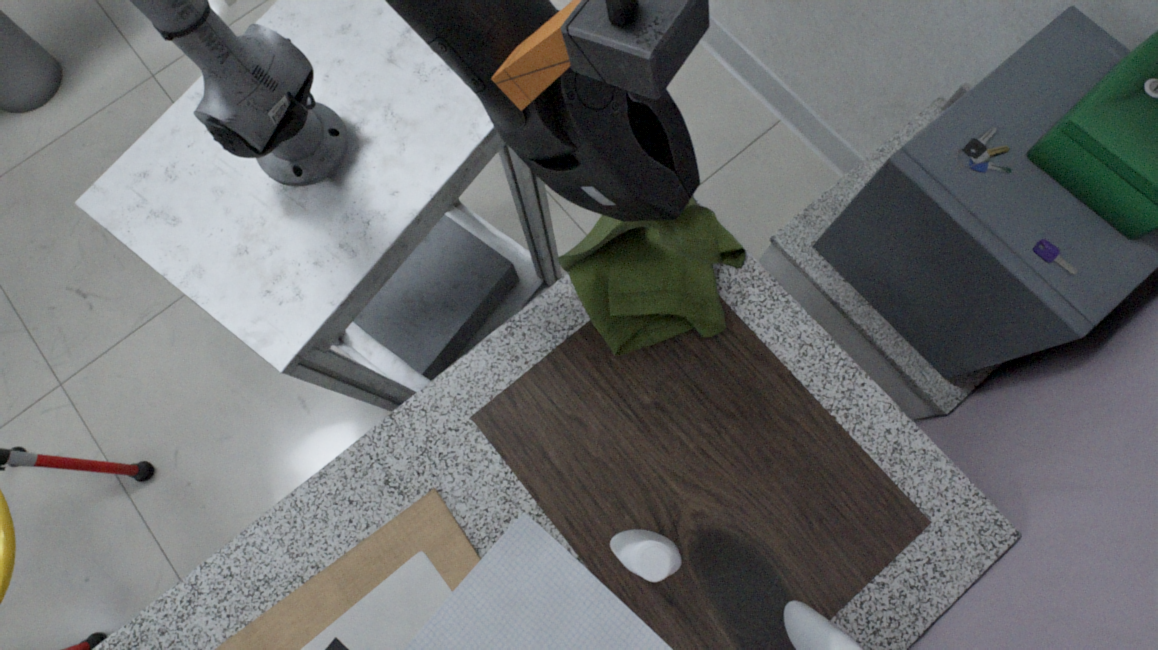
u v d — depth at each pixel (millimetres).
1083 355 799
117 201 711
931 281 872
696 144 1591
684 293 560
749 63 1567
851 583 539
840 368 587
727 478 563
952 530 549
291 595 547
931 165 776
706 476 564
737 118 1606
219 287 682
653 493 562
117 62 1703
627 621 536
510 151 822
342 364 761
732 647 529
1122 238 746
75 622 1352
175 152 725
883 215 862
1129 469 519
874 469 561
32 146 1646
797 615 496
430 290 1251
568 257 590
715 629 533
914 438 569
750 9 1448
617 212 411
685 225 411
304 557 559
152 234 700
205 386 1473
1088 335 846
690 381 586
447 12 308
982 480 705
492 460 575
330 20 763
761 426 574
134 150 727
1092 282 734
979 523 550
